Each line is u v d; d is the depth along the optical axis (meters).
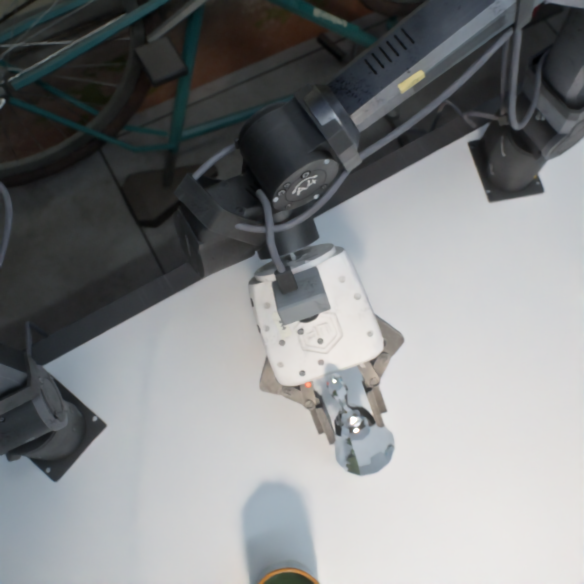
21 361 0.485
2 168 1.207
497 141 0.718
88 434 0.623
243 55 1.747
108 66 1.516
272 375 0.516
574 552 0.599
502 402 0.652
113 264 1.549
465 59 1.831
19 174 1.278
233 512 0.603
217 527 0.597
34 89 1.458
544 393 0.657
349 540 0.597
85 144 1.307
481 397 0.653
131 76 1.169
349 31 1.399
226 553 0.589
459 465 0.626
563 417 0.648
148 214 1.551
